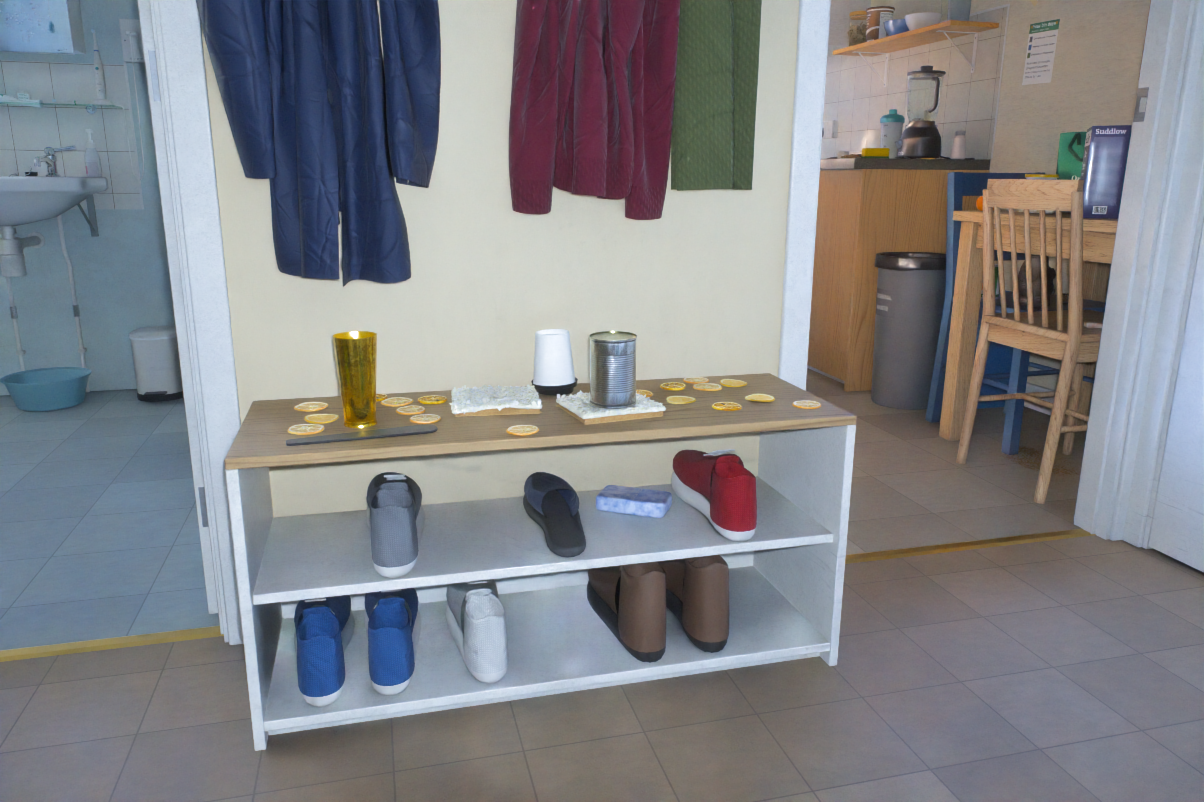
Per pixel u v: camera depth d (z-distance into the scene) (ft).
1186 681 5.021
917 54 12.816
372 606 4.925
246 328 4.949
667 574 5.425
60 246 10.960
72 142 10.726
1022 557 6.642
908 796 4.070
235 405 4.990
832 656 5.130
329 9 4.407
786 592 5.635
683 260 5.518
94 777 4.158
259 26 4.269
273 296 4.946
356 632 5.183
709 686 4.932
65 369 11.098
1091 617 5.743
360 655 4.937
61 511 7.396
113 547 6.697
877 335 10.927
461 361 5.309
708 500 5.222
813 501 5.210
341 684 4.521
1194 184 6.188
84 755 4.314
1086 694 4.886
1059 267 7.438
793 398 5.141
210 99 4.631
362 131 4.589
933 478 8.368
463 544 4.817
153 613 5.701
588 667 4.833
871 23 12.898
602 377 4.554
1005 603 5.922
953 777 4.201
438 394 5.171
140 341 10.759
